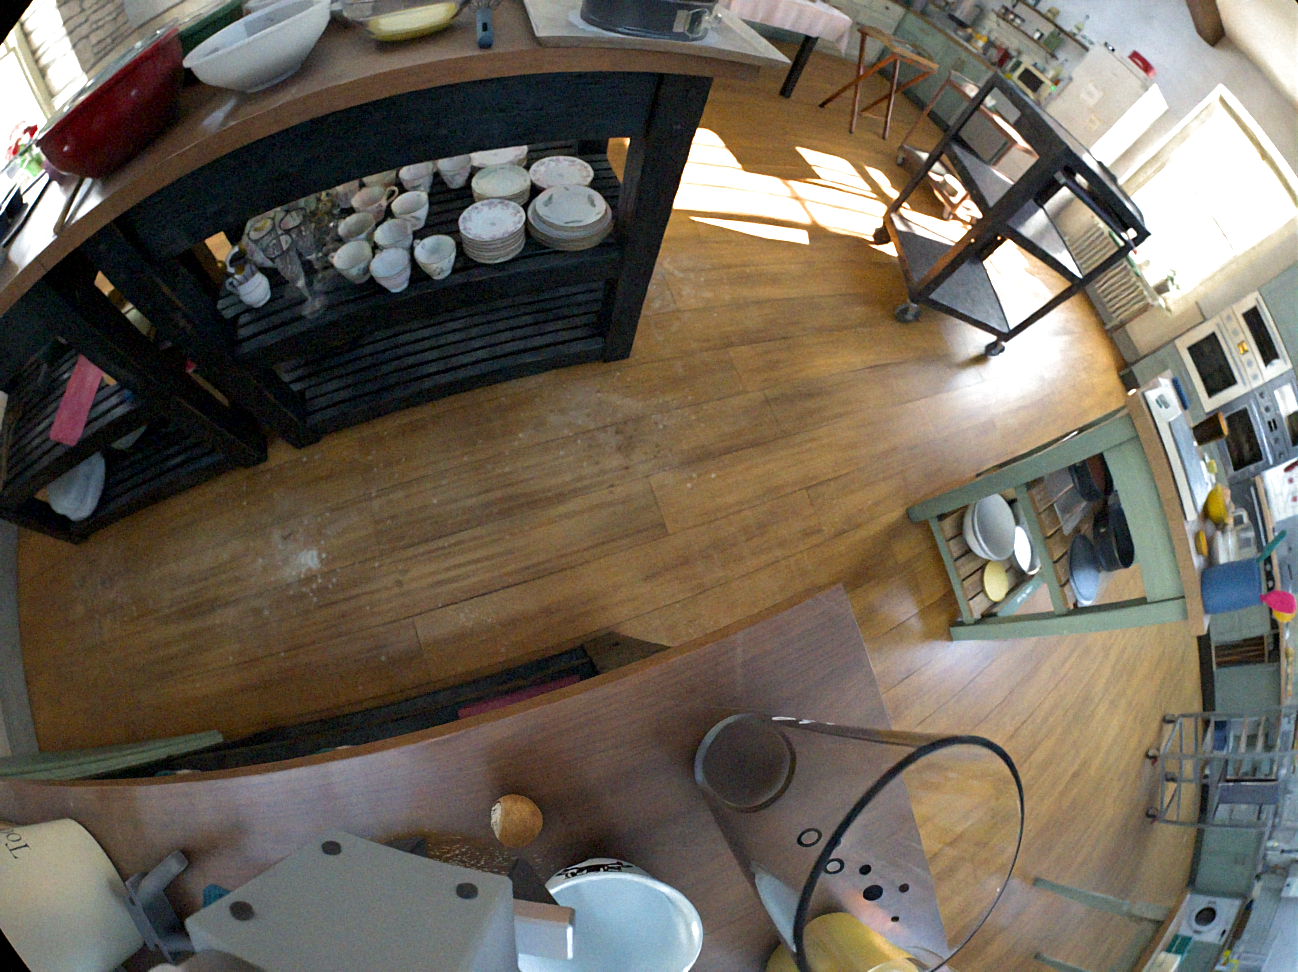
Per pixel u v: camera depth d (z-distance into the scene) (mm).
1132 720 1482
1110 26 1139
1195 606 512
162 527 854
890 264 1869
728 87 2178
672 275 1515
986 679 1325
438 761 181
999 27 2093
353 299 750
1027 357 1986
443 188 874
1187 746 1604
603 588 1149
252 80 260
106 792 95
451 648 1015
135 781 121
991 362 1853
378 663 956
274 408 847
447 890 78
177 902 89
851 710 234
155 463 817
